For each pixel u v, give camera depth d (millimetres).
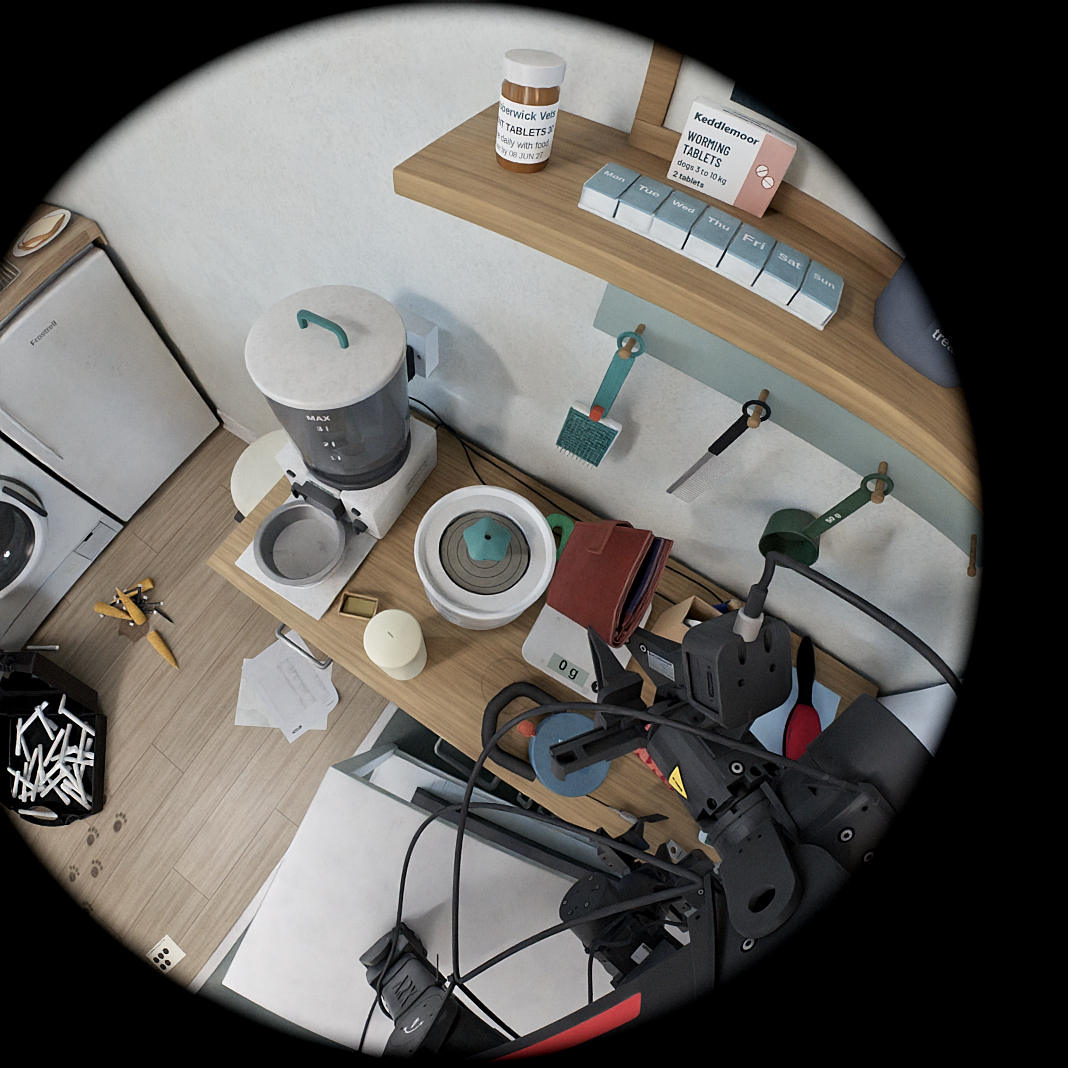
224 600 1548
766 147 248
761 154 254
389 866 579
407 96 401
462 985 260
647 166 309
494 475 821
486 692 679
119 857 1220
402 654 530
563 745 272
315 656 1485
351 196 549
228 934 1157
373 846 589
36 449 1162
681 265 263
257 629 1513
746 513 602
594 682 667
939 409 230
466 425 835
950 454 220
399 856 585
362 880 571
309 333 511
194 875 1219
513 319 574
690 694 224
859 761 176
